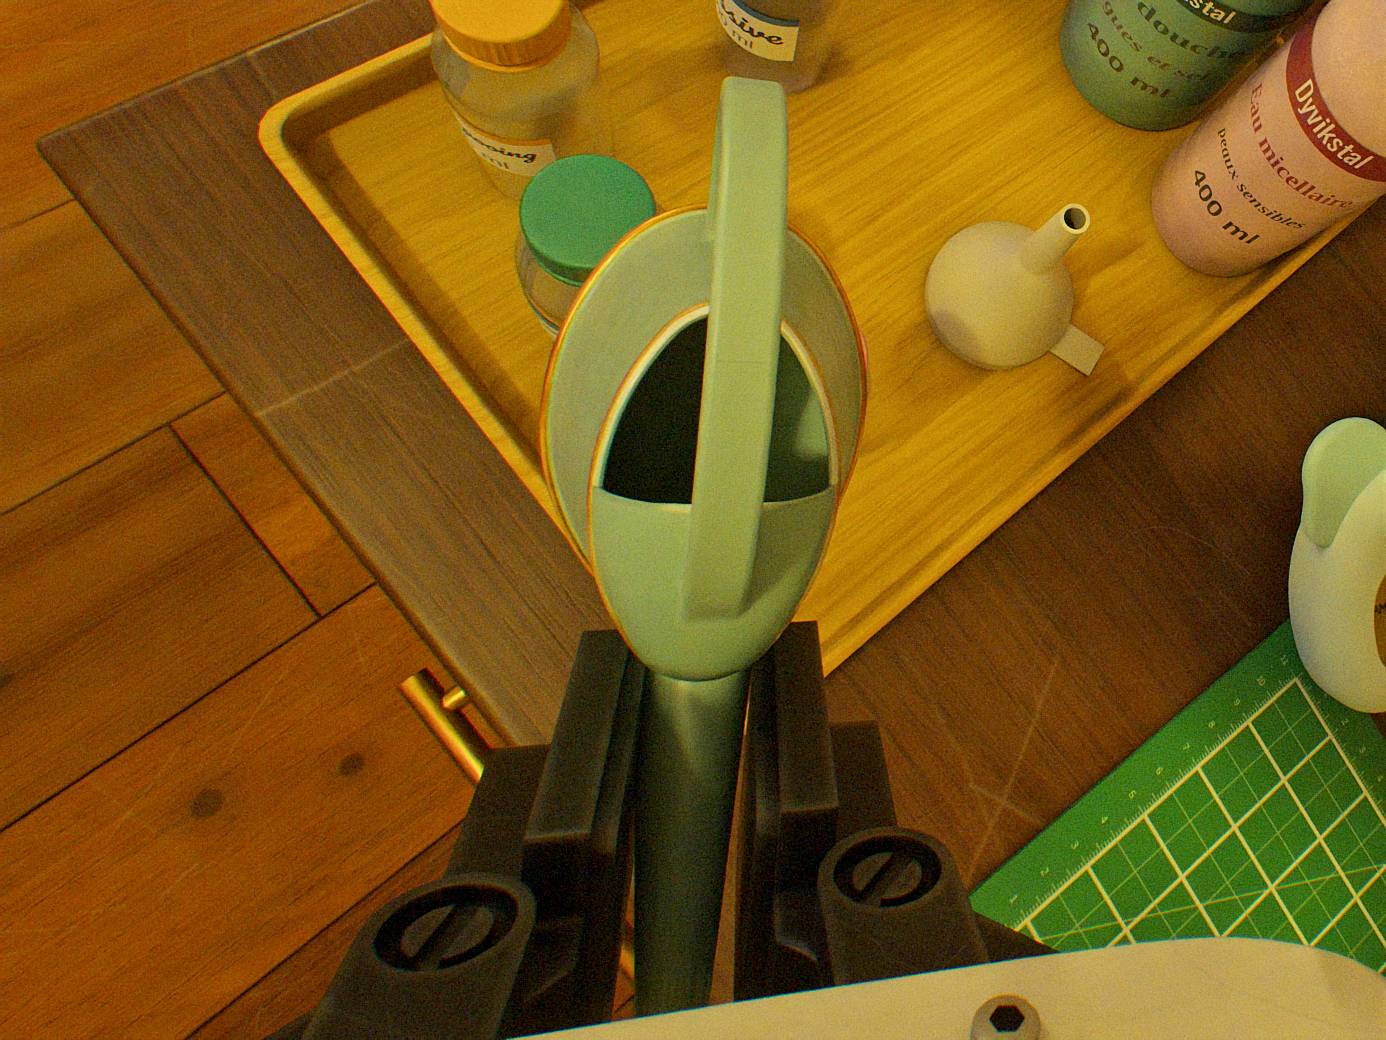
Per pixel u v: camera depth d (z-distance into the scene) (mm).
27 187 945
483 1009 81
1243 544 449
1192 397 459
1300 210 391
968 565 406
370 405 349
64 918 833
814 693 122
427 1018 79
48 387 914
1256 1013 72
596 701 115
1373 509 404
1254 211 404
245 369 339
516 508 356
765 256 92
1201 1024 70
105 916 842
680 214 140
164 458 931
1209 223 429
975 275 395
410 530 344
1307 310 492
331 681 932
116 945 840
